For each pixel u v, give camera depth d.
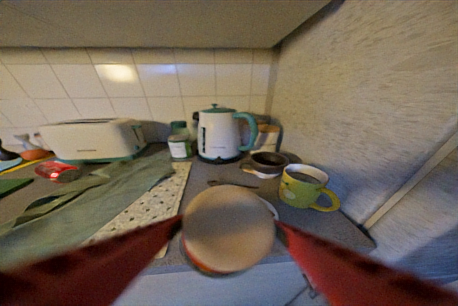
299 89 0.418
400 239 0.206
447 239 0.183
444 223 0.166
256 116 0.677
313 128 0.370
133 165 0.473
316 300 0.409
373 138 0.232
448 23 0.152
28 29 0.349
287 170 0.319
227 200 0.101
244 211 0.096
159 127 0.671
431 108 0.168
